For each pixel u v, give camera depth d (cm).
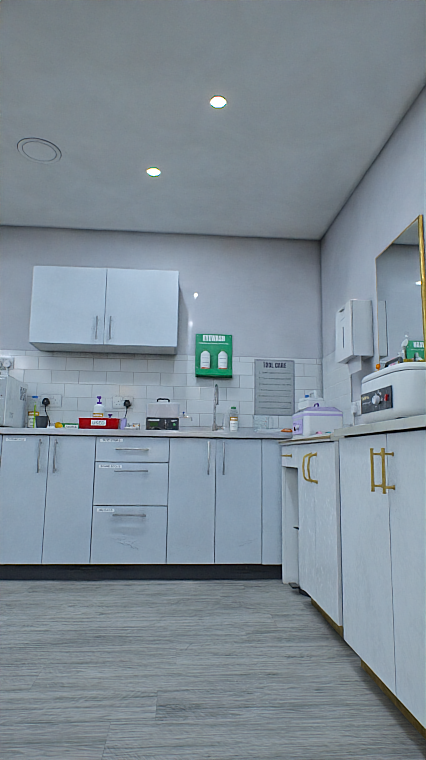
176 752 126.8
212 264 390.2
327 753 127.3
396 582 140.7
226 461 309.0
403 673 135.1
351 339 285.0
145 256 386.9
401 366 157.0
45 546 293.5
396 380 158.0
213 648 195.4
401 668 136.3
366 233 301.0
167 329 350.0
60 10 195.9
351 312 287.4
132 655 187.4
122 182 319.4
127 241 387.6
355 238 319.7
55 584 287.0
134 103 247.3
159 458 306.1
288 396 378.3
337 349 309.2
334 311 359.1
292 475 305.9
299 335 387.1
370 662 157.5
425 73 225.3
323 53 214.9
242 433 310.2
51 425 361.0
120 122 261.6
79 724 139.2
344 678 170.6
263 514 306.0
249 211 354.9
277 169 302.4
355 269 318.3
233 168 302.0
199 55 217.0
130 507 300.5
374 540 156.9
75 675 169.9
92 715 144.1
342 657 188.4
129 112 253.8
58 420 362.5
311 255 397.7
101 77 230.5
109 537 297.0
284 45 211.1
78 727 137.7
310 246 398.8
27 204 349.5
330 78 229.1
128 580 298.5
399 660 137.6
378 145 277.8
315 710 148.8
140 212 358.7
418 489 129.4
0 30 205.6
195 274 387.9
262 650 194.1
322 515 220.6
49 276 349.1
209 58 218.5
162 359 375.1
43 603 250.5
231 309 386.0
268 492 308.2
